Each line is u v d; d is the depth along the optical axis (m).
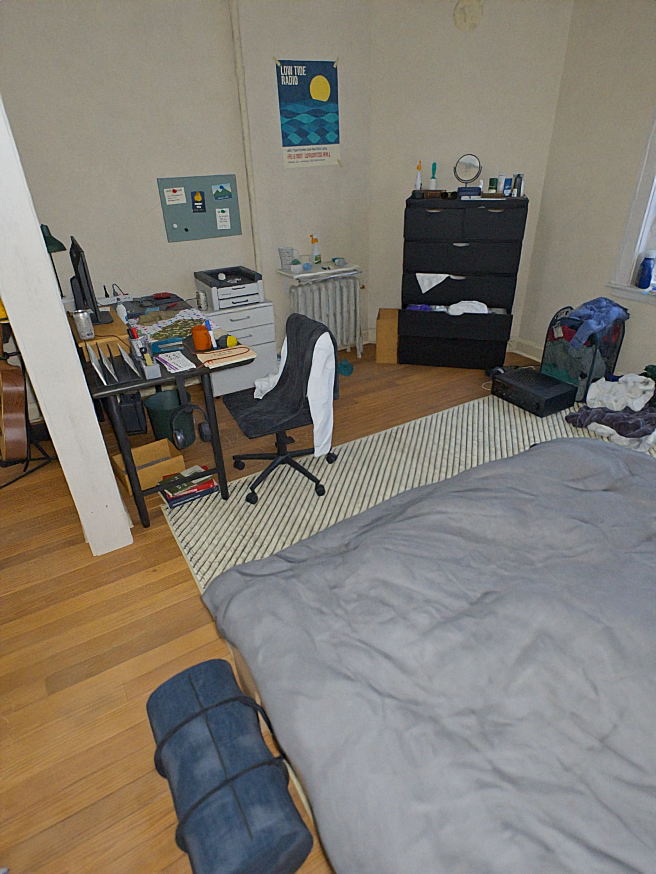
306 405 2.466
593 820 0.816
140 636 1.861
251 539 2.300
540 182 3.629
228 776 1.238
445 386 3.685
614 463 1.581
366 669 1.033
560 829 0.806
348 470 2.784
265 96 3.266
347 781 0.884
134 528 2.389
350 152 3.718
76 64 2.722
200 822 1.176
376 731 0.934
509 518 1.380
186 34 2.915
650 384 3.005
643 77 2.912
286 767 1.335
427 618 1.094
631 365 3.445
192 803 1.212
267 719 1.456
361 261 4.159
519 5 3.187
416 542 1.323
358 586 1.199
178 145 3.130
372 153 3.795
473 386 3.674
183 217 3.308
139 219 3.191
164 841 1.310
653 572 1.229
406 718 0.954
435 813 0.827
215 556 2.224
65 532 2.375
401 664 1.034
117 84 2.848
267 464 2.840
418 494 1.672
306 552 1.563
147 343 2.279
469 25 3.288
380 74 3.540
